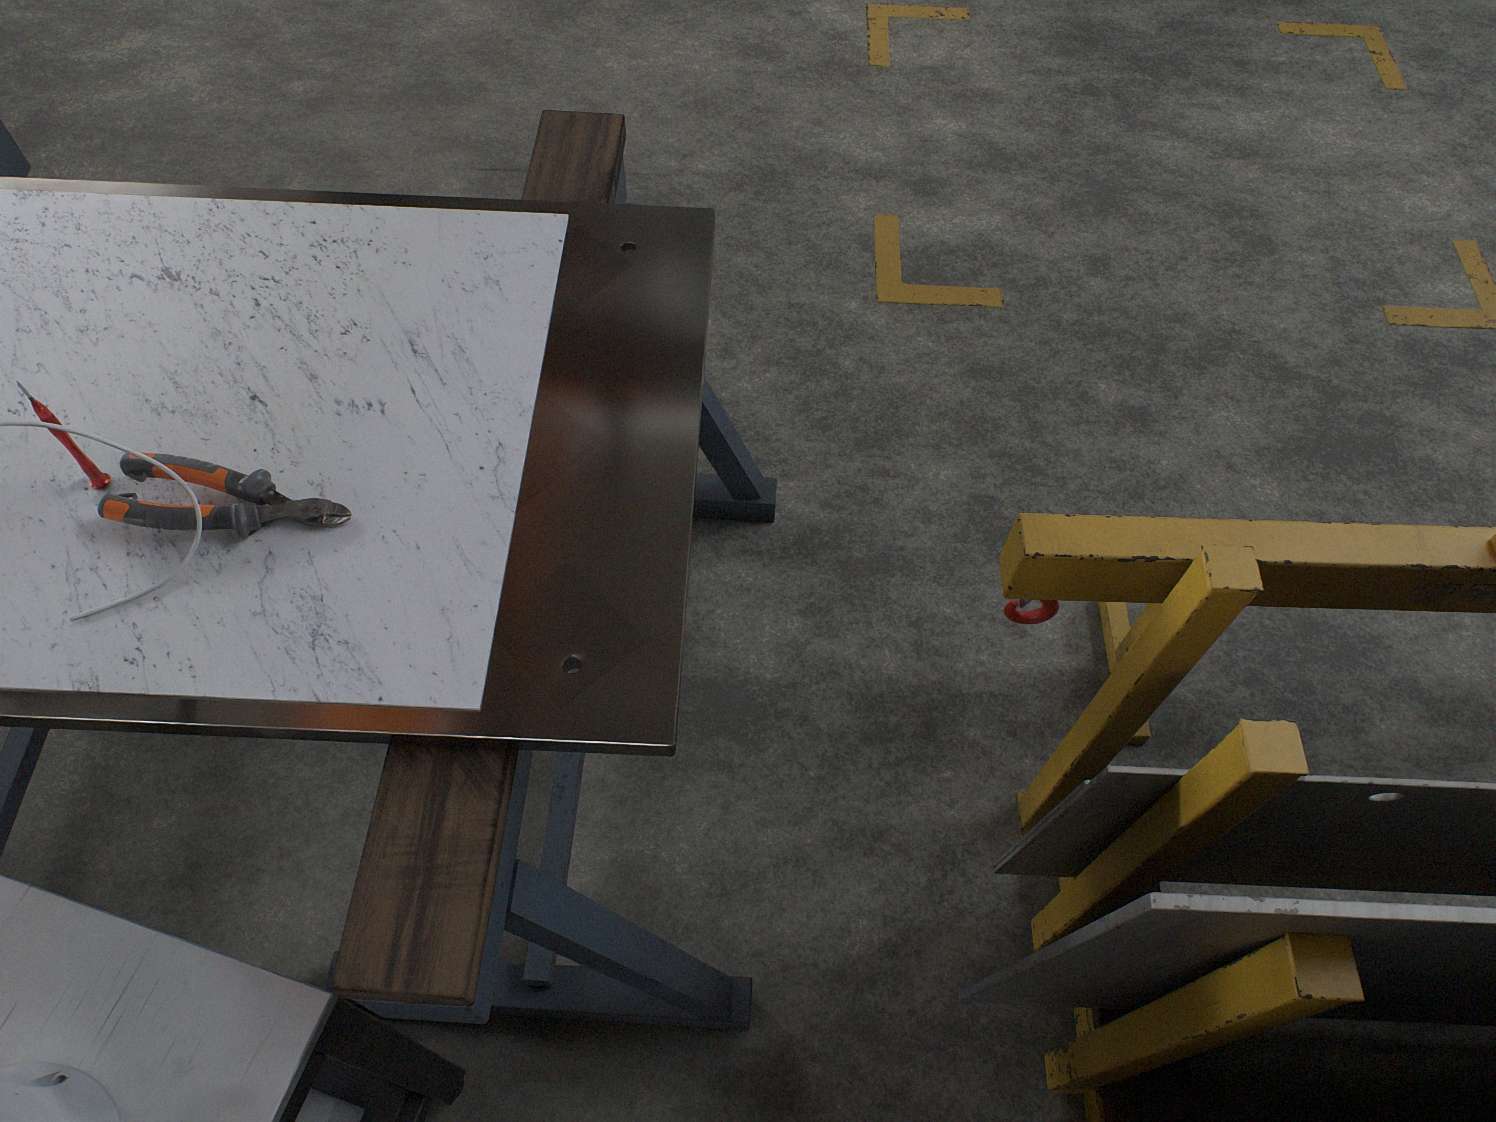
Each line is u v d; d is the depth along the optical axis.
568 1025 1.287
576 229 1.076
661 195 2.053
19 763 1.356
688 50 2.292
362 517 0.888
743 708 1.505
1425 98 2.261
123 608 0.839
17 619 0.832
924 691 1.525
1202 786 0.874
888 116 2.191
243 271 1.031
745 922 1.354
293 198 1.091
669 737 0.797
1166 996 0.927
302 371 0.968
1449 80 2.295
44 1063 0.774
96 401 0.945
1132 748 1.487
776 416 1.778
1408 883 1.257
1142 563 1.239
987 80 2.260
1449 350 1.888
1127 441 1.767
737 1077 1.262
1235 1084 1.269
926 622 1.583
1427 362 1.872
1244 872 1.241
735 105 2.199
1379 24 2.397
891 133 2.163
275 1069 0.781
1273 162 2.142
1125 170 2.120
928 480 1.717
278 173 2.062
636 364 0.985
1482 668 1.563
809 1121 1.239
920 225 2.025
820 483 1.710
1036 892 1.381
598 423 0.949
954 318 1.902
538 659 0.828
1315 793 0.948
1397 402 1.823
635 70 2.252
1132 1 2.422
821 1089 1.257
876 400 1.801
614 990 1.260
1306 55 2.330
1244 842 1.115
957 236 2.012
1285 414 1.804
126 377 0.960
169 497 0.894
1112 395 1.818
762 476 1.640
